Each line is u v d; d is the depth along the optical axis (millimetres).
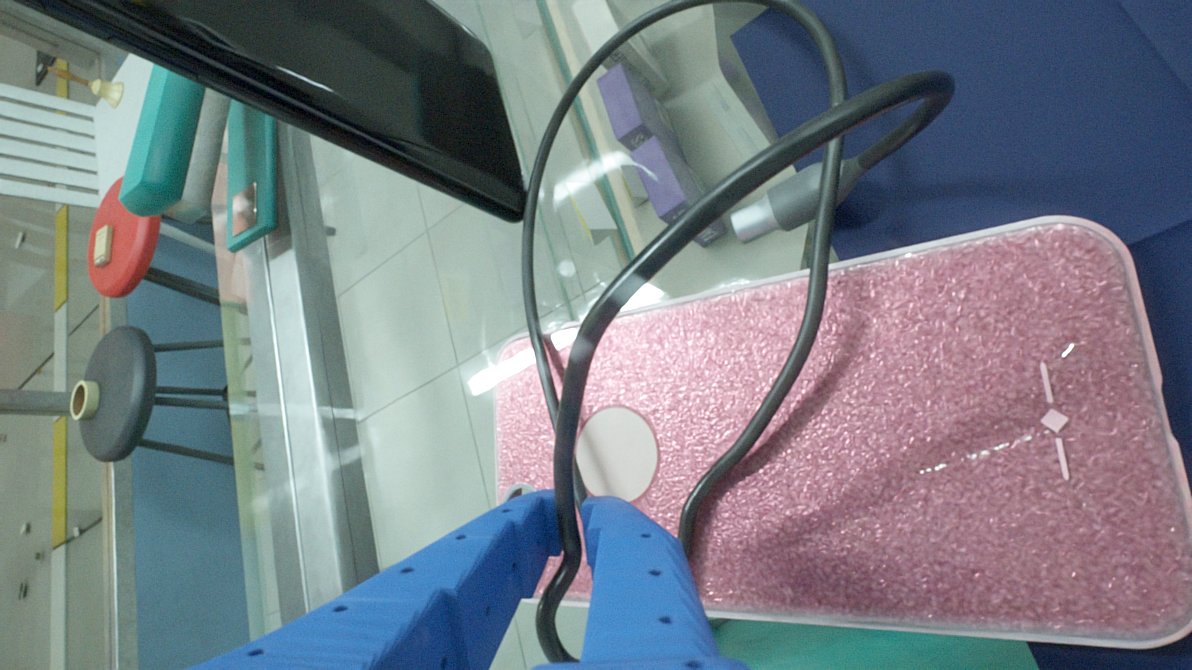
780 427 127
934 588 108
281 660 64
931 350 114
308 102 125
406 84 154
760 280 136
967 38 127
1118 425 98
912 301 116
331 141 131
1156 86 109
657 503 140
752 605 125
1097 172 112
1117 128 111
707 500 133
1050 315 104
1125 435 97
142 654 1558
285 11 128
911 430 114
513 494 172
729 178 72
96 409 1451
